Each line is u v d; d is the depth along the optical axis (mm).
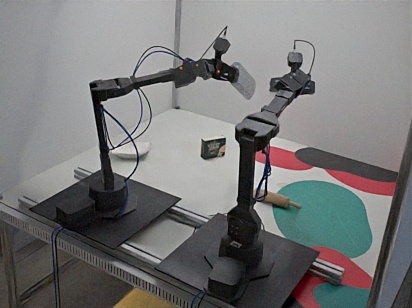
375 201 2119
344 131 2427
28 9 1901
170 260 1640
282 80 1628
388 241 1184
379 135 2346
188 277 1573
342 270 1651
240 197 1556
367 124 2359
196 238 1750
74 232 1808
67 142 2264
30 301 2510
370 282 1669
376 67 2256
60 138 2221
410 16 2119
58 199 1918
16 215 1900
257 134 1437
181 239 1819
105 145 1795
